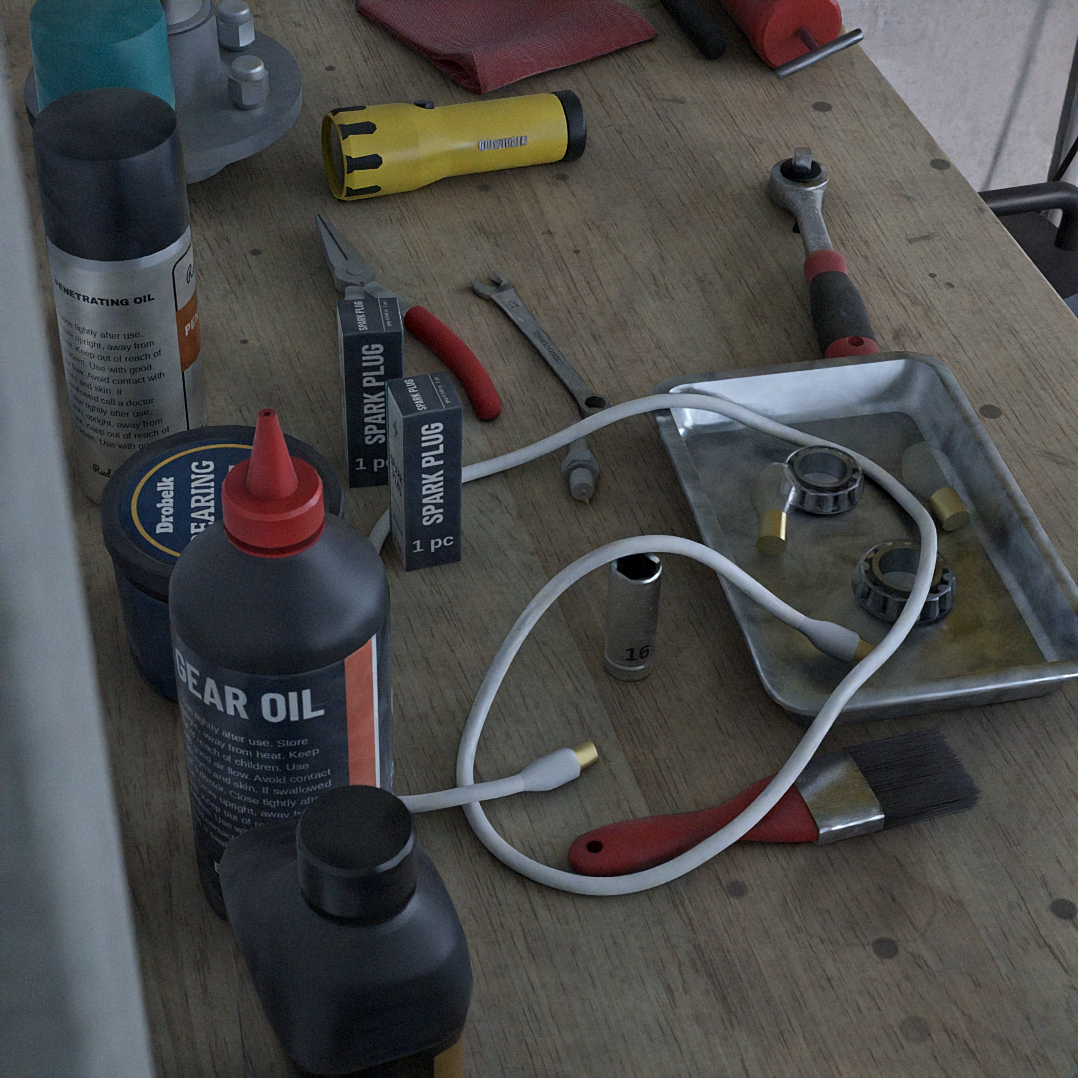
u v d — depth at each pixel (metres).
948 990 0.872
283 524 0.757
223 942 0.879
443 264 1.236
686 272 1.238
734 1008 0.863
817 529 1.071
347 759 0.815
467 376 1.138
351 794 0.653
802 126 1.359
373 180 1.257
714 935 0.889
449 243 1.252
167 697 0.974
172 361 1.019
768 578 1.044
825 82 1.400
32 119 1.254
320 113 1.352
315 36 1.423
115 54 1.016
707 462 1.107
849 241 1.266
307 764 0.806
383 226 1.262
